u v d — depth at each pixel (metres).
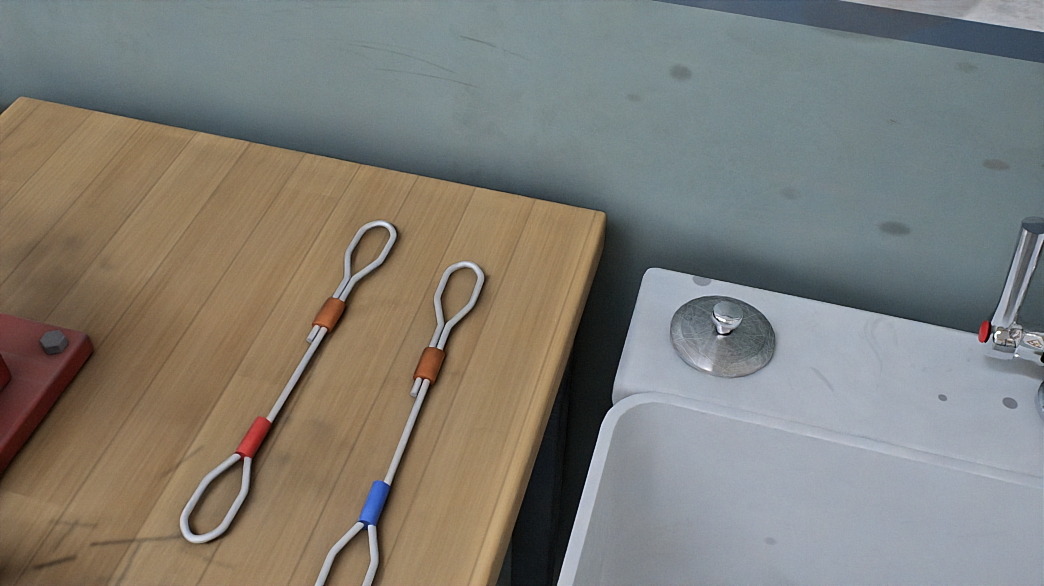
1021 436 0.615
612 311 0.779
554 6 0.607
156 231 0.666
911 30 0.558
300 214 0.680
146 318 0.614
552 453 0.813
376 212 0.683
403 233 0.669
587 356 0.824
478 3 0.620
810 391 0.636
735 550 0.708
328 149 0.741
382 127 0.712
